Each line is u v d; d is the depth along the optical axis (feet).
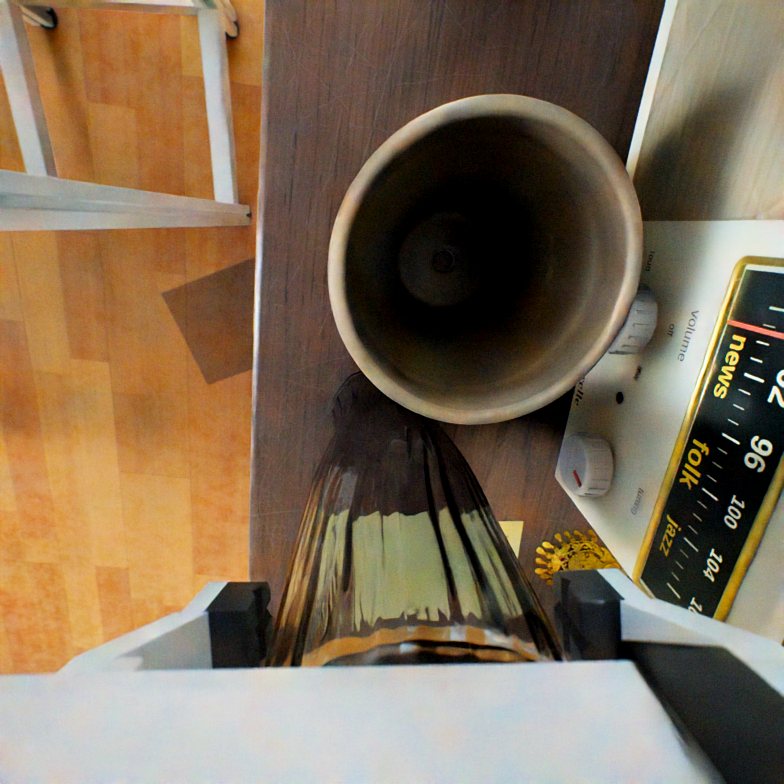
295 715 0.175
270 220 0.793
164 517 4.177
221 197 2.843
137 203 1.624
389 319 0.678
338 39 0.705
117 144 3.114
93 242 3.326
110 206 1.490
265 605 0.358
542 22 0.708
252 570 1.057
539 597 1.120
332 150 0.759
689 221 0.576
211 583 0.360
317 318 0.856
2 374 3.646
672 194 0.605
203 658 0.311
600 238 0.565
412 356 0.655
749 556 0.460
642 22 0.714
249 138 3.133
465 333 0.765
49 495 4.050
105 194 1.421
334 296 0.522
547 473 0.995
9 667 4.742
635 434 0.663
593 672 0.192
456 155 0.559
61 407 3.764
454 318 0.811
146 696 0.190
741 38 0.510
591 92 0.744
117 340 3.587
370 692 0.185
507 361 0.659
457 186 0.684
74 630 4.606
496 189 0.663
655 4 0.707
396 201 0.609
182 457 3.969
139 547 4.283
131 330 3.564
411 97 0.736
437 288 0.826
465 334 0.762
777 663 0.194
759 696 0.165
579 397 0.834
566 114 0.469
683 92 0.596
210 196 3.252
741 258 0.486
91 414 3.796
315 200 0.785
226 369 3.707
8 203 1.064
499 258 0.791
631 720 0.164
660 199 0.629
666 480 0.582
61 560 4.300
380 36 0.706
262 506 0.996
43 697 0.194
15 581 4.363
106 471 3.988
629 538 0.663
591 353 0.558
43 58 2.931
